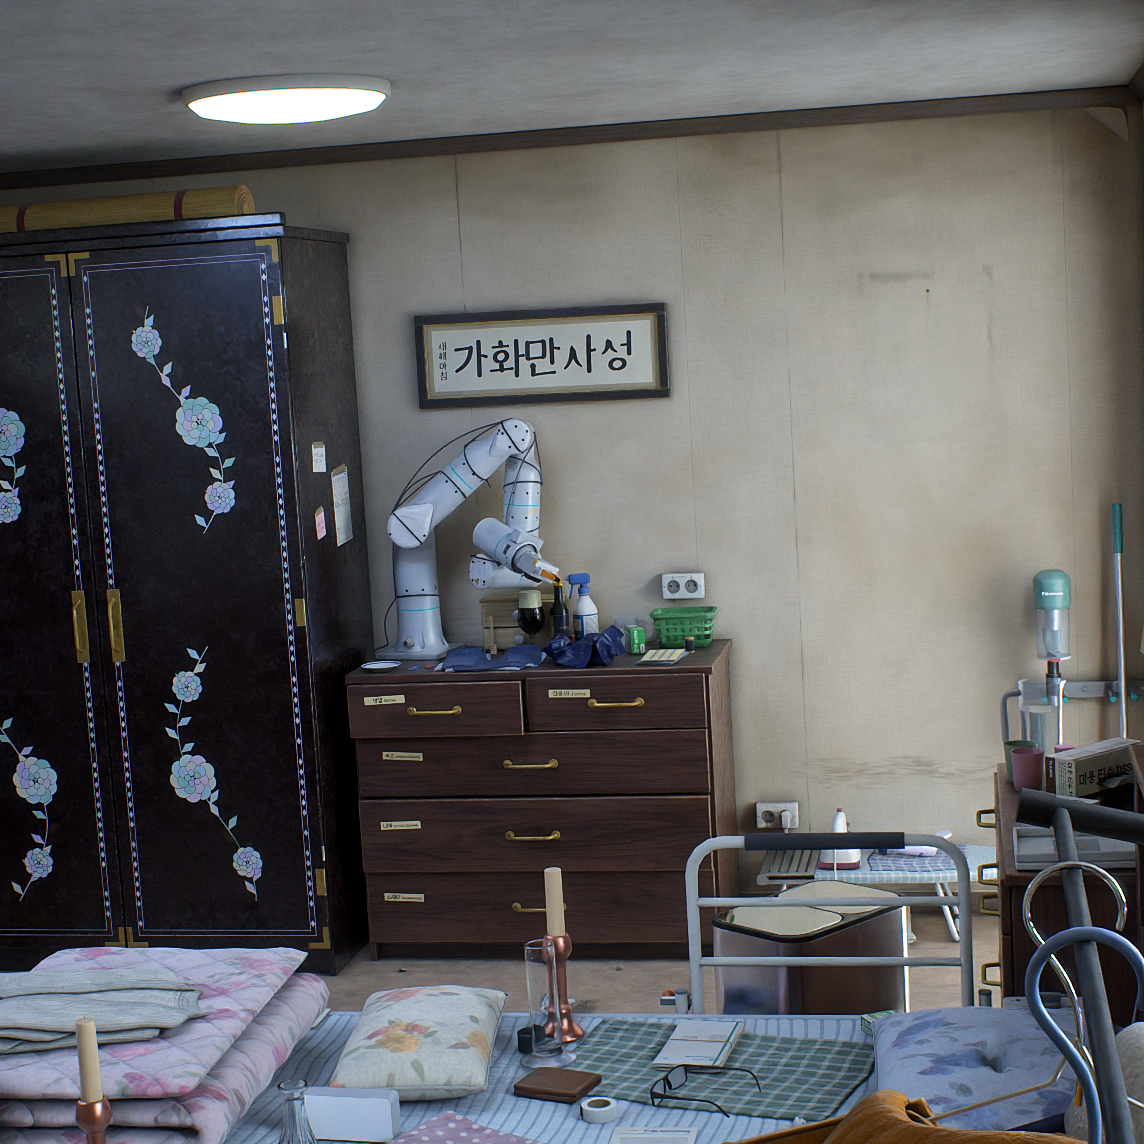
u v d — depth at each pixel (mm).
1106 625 5706
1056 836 1031
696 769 5488
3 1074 2951
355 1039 3258
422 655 5837
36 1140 2931
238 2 3364
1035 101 5543
